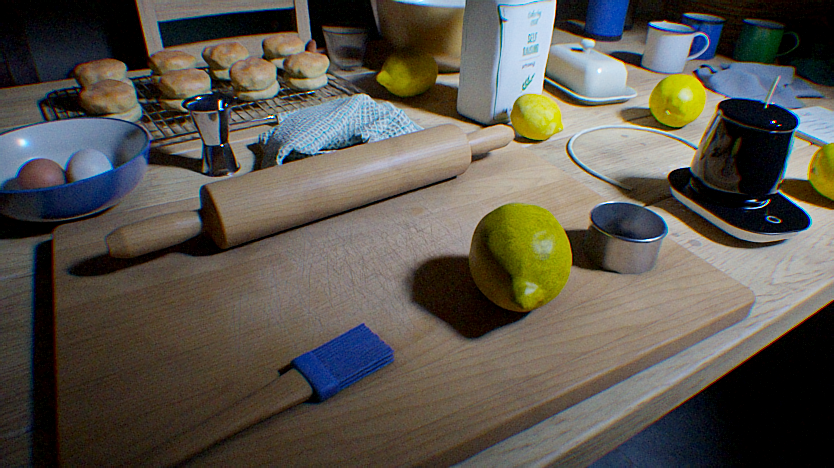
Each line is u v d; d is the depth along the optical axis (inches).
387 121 25.67
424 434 12.82
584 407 14.76
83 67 28.95
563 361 14.95
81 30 94.05
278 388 13.26
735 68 39.83
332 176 19.30
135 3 47.21
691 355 16.56
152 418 12.81
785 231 21.15
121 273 17.23
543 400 13.82
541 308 16.75
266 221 18.19
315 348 14.41
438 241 19.52
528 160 25.38
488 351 15.15
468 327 15.91
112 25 96.25
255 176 18.32
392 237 19.61
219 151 24.28
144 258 17.94
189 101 23.75
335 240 19.29
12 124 28.52
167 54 31.39
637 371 15.66
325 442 12.52
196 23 86.56
